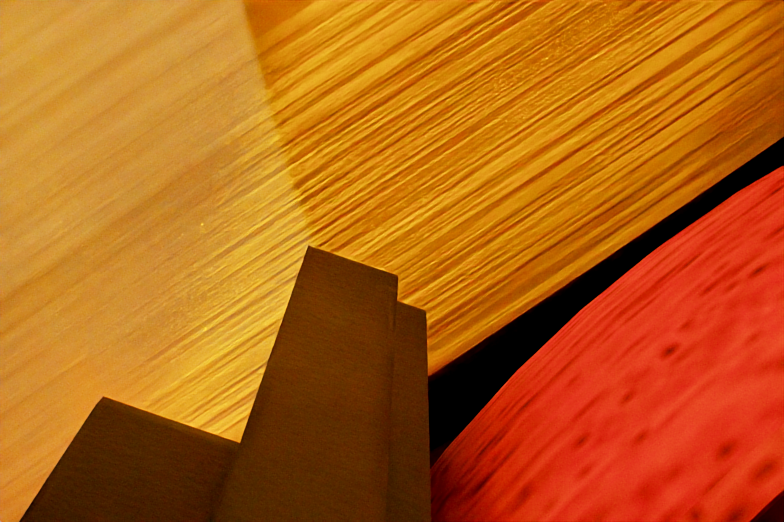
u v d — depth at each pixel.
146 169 0.090
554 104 0.097
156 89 0.088
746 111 0.102
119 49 0.086
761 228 0.056
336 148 0.094
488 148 0.097
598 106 0.098
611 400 0.052
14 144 0.087
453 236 0.099
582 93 0.097
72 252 0.091
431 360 0.103
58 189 0.089
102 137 0.088
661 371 0.051
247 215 0.094
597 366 0.056
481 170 0.097
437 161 0.096
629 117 0.099
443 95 0.094
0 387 0.093
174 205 0.092
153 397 0.097
